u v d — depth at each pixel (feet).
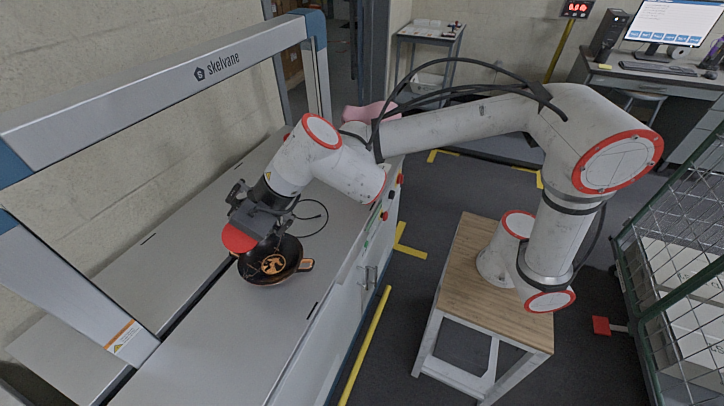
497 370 4.387
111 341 1.808
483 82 10.319
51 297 1.456
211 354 2.108
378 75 9.114
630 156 1.367
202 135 3.536
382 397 4.133
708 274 3.298
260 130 4.475
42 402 2.709
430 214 6.770
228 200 1.950
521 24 8.878
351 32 11.479
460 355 3.777
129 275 2.585
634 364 4.449
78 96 1.395
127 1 2.484
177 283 2.527
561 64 9.109
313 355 2.616
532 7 8.530
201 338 2.190
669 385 3.676
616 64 7.163
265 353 2.113
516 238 2.582
